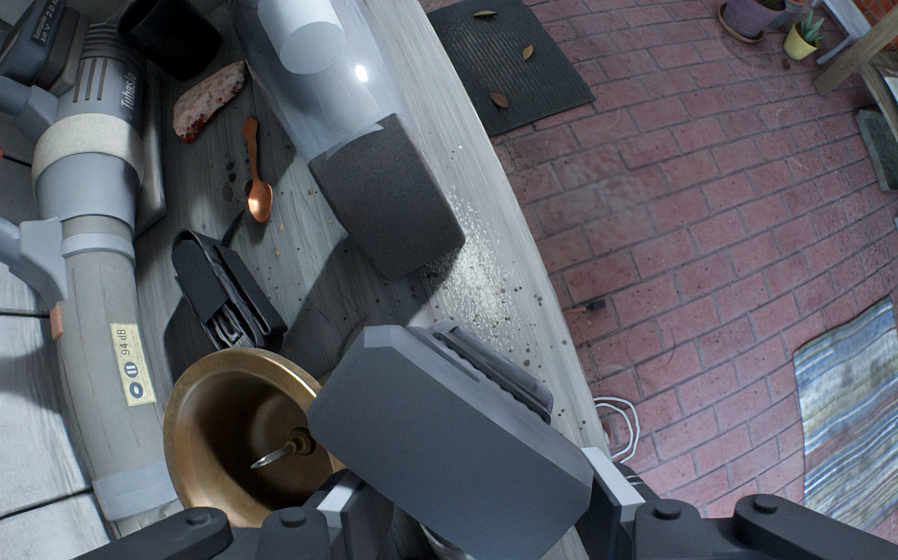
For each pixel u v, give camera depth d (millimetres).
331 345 268
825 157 931
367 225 212
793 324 928
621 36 1059
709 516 920
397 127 190
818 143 938
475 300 257
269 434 192
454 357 100
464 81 1107
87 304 195
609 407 994
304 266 275
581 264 1033
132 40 223
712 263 980
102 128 213
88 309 195
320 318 270
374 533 81
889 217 871
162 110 315
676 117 1020
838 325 895
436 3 1154
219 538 51
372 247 226
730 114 993
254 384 167
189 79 313
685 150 1010
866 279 882
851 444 844
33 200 247
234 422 178
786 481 885
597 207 1036
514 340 252
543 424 91
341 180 196
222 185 292
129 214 248
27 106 158
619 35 1060
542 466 70
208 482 152
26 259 157
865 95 899
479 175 263
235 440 179
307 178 280
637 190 1023
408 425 74
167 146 308
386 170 196
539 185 1061
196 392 146
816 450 868
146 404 215
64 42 174
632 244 1018
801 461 882
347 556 65
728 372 951
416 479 73
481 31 1115
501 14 1112
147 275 298
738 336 954
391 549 252
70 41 182
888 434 809
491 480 71
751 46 991
